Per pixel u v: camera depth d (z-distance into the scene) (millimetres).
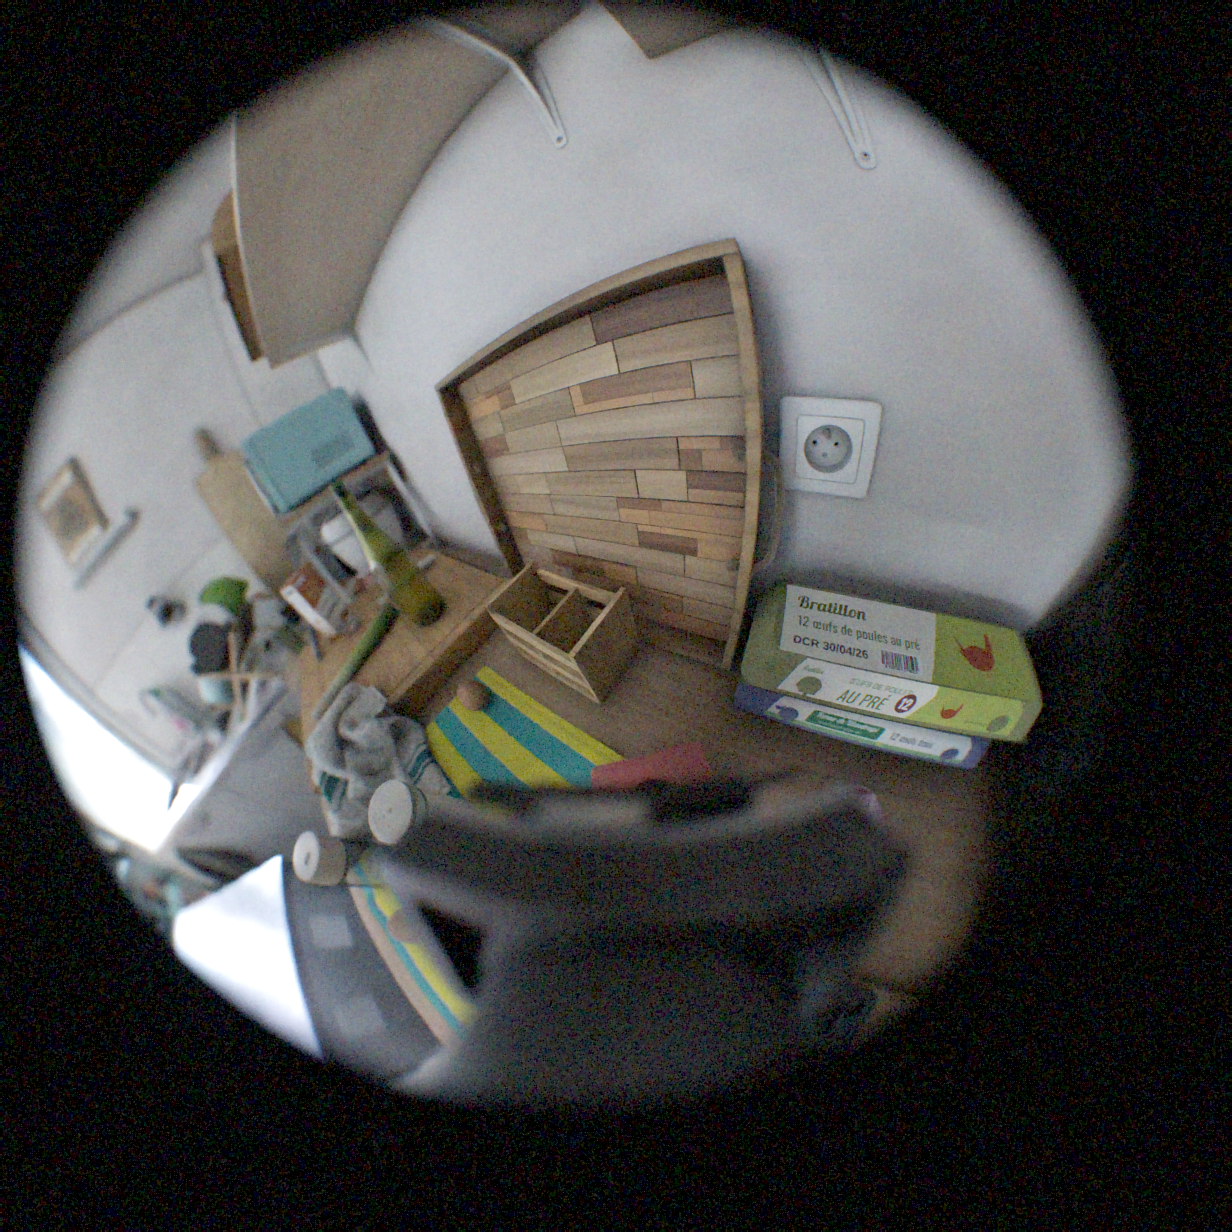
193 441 417
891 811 94
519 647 391
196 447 436
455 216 157
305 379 664
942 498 103
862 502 157
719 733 238
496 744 297
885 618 139
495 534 456
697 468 221
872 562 174
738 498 211
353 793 202
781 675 165
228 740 364
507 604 360
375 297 305
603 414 245
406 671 373
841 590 211
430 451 547
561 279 181
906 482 122
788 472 183
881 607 147
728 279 100
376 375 479
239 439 593
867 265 59
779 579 257
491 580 508
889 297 62
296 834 452
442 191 132
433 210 155
